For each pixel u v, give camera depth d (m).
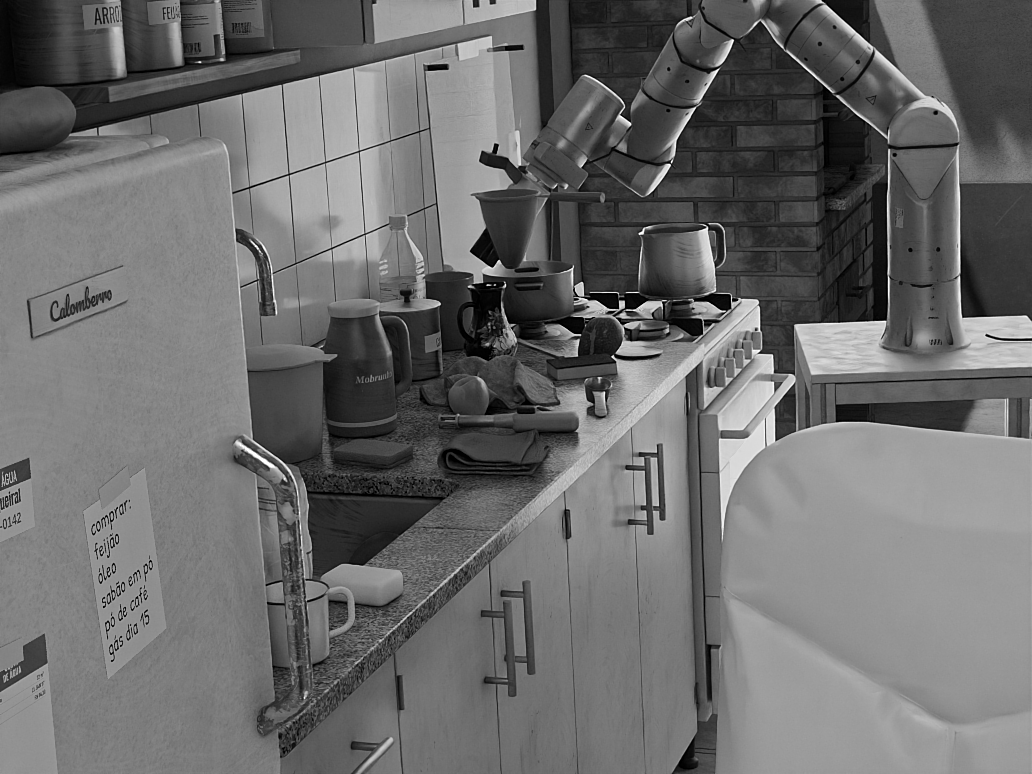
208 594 1.873
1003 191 7.907
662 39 4.896
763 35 4.818
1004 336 3.637
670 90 3.636
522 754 2.961
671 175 4.974
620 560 3.433
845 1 5.446
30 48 2.553
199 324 1.843
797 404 3.829
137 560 1.746
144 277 1.746
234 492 1.918
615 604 3.410
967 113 7.892
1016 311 7.999
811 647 1.967
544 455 3.071
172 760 1.815
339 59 3.667
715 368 3.895
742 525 2.001
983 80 7.844
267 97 3.375
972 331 3.691
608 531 3.359
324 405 3.481
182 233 1.808
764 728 1.981
